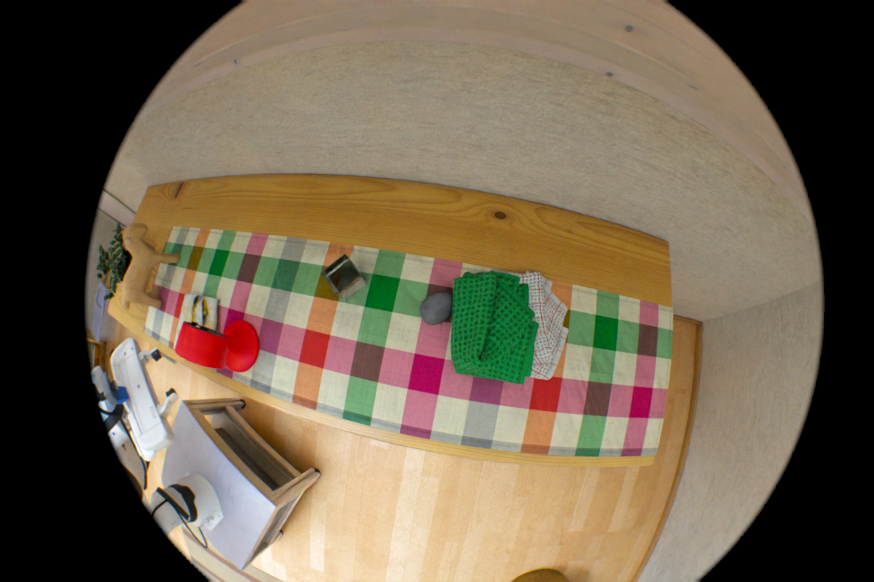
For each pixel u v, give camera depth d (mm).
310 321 481
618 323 489
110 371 808
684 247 535
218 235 516
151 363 933
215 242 513
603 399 460
